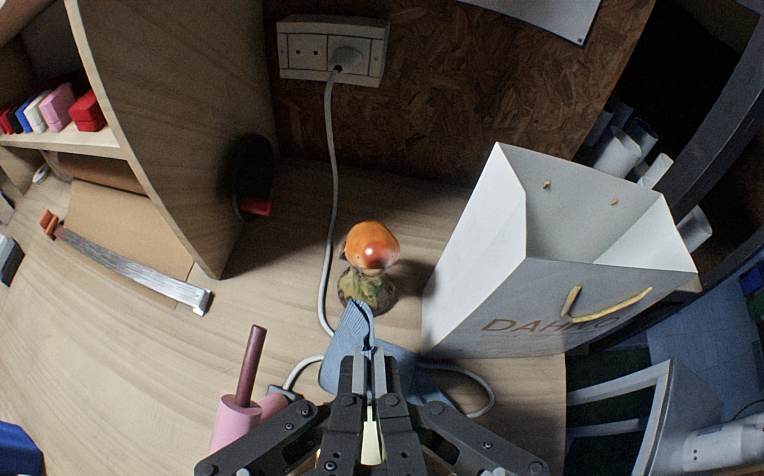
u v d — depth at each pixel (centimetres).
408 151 41.9
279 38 25.6
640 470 23.6
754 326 129.5
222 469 6.0
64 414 13.4
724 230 78.6
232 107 26.8
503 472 6.8
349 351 17.2
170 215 20.4
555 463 22.0
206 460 6.1
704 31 26.4
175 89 17.1
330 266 34.5
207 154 24.5
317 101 36.6
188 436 19.4
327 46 26.6
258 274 32.4
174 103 17.6
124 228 31.2
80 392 16.6
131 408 18.8
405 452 7.6
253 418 14.1
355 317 18.6
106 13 7.5
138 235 31.3
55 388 14.7
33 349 15.5
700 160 15.5
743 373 97.5
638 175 51.2
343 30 24.8
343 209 39.8
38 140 17.6
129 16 9.4
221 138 26.4
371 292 29.3
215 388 23.6
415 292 34.0
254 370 15.6
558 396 27.2
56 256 25.5
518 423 25.3
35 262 23.0
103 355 20.9
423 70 31.5
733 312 140.1
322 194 40.9
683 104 107.9
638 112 141.7
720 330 127.4
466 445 8.2
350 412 9.8
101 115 18.7
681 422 25.7
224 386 24.0
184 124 19.7
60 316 20.8
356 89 34.7
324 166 44.2
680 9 26.4
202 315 27.8
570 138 34.8
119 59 10.3
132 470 14.1
